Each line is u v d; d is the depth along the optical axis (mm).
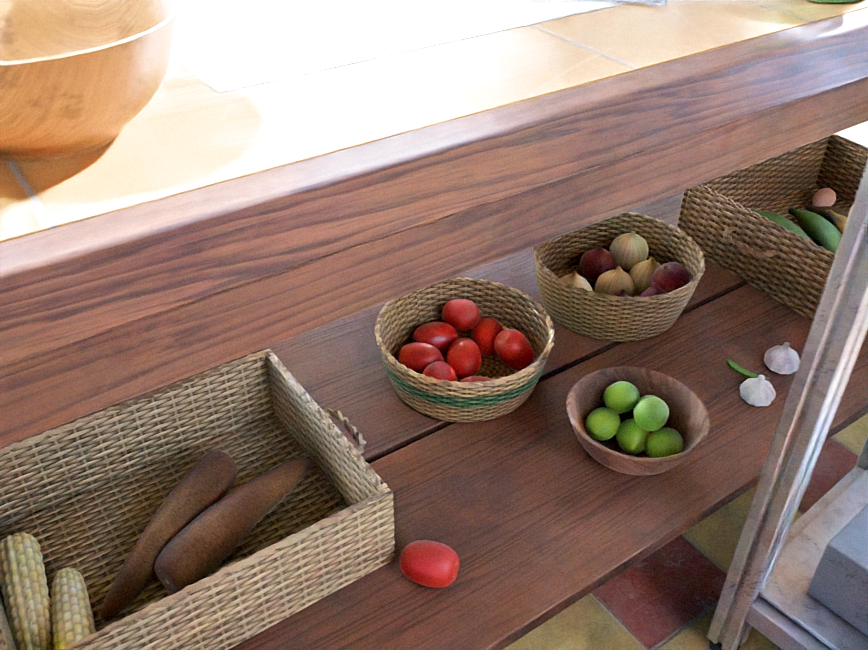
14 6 522
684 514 1160
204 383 1192
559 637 1226
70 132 442
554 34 657
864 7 726
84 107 431
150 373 521
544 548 1112
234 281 455
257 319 548
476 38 648
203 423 1228
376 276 589
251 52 615
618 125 572
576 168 569
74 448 1121
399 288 608
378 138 501
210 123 514
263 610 988
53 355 477
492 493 1187
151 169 464
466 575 1076
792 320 1527
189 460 1216
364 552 1047
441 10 702
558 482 1205
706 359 1434
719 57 619
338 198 468
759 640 1226
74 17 531
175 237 422
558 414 1320
